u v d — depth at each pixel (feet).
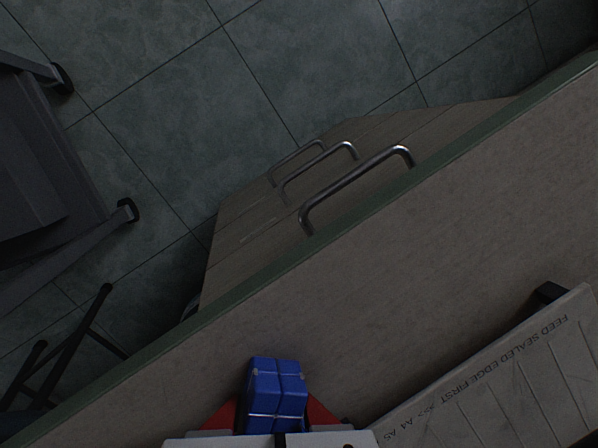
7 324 3.122
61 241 2.339
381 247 0.852
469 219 0.878
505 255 0.931
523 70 3.390
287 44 2.925
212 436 0.678
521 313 0.999
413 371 0.982
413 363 0.973
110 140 2.869
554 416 0.980
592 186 0.922
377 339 0.926
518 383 0.917
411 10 3.037
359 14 2.966
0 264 2.307
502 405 0.927
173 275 3.290
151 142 2.934
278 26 2.873
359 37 3.018
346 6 2.929
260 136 3.093
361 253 0.846
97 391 0.835
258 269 1.127
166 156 2.988
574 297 0.870
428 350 0.971
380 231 0.839
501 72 3.353
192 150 3.015
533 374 0.918
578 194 0.921
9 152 1.942
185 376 0.848
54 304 3.152
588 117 0.862
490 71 3.329
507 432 0.962
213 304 0.887
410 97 3.251
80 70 2.694
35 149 2.160
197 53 2.814
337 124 2.909
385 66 3.129
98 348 3.349
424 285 0.907
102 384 0.854
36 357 3.029
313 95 3.081
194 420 0.888
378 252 0.854
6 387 3.281
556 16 3.303
